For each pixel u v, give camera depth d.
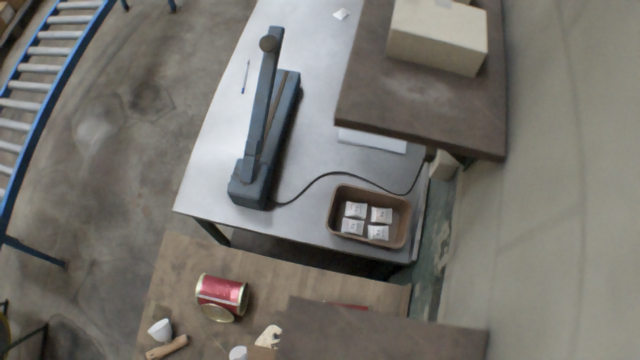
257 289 1.031
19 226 1.872
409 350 0.428
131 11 2.443
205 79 2.222
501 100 0.547
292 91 1.169
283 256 1.685
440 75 0.557
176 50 2.301
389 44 0.538
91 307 1.748
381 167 1.159
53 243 1.852
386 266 1.251
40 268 1.796
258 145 1.004
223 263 1.052
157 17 2.411
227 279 0.982
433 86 0.550
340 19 1.349
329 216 1.037
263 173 1.031
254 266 1.052
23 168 1.379
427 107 0.537
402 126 0.525
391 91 0.544
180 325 0.987
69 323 1.706
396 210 1.107
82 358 1.647
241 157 1.159
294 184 1.134
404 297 0.983
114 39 2.349
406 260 1.068
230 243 1.697
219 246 1.067
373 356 0.425
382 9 0.600
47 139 2.076
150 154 2.050
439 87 0.549
